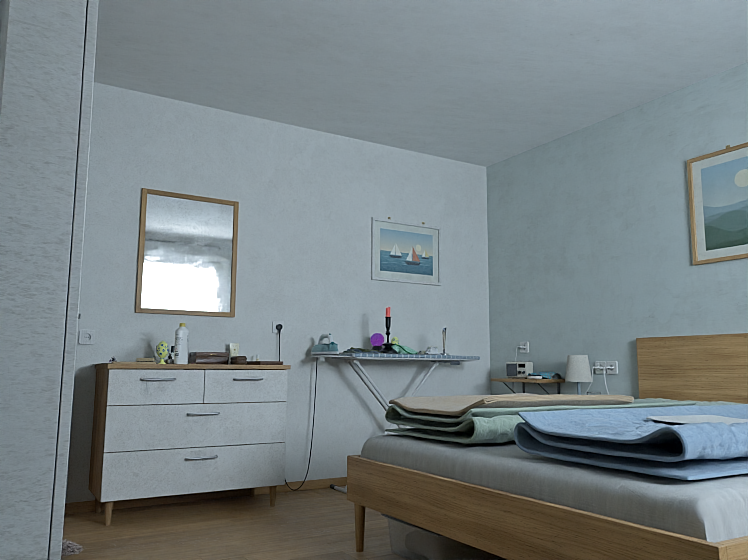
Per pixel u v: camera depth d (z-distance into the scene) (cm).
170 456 336.2
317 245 443.4
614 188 420.1
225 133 418.2
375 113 422.7
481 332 509.8
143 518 336.8
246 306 412.2
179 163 400.4
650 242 394.1
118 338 370.6
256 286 417.2
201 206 403.2
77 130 114.8
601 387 417.3
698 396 356.1
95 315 365.7
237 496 394.4
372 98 399.4
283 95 396.0
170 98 401.8
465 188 518.2
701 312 362.9
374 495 261.7
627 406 273.6
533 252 478.6
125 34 325.7
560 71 362.5
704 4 296.9
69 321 110.8
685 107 381.0
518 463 202.9
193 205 400.7
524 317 481.6
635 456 172.2
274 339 419.4
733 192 351.5
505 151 494.5
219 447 349.8
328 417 433.0
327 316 441.2
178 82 379.3
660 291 385.8
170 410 338.8
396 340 442.7
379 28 317.9
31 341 107.4
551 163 469.7
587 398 259.7
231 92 392.3
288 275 429.7
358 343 451.3
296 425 420.5
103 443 322.7
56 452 108.3
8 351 105.5
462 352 497.7
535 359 468.9
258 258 420.1
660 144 393.4
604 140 430.0
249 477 356.4
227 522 328.4
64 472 107.8
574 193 448.8
